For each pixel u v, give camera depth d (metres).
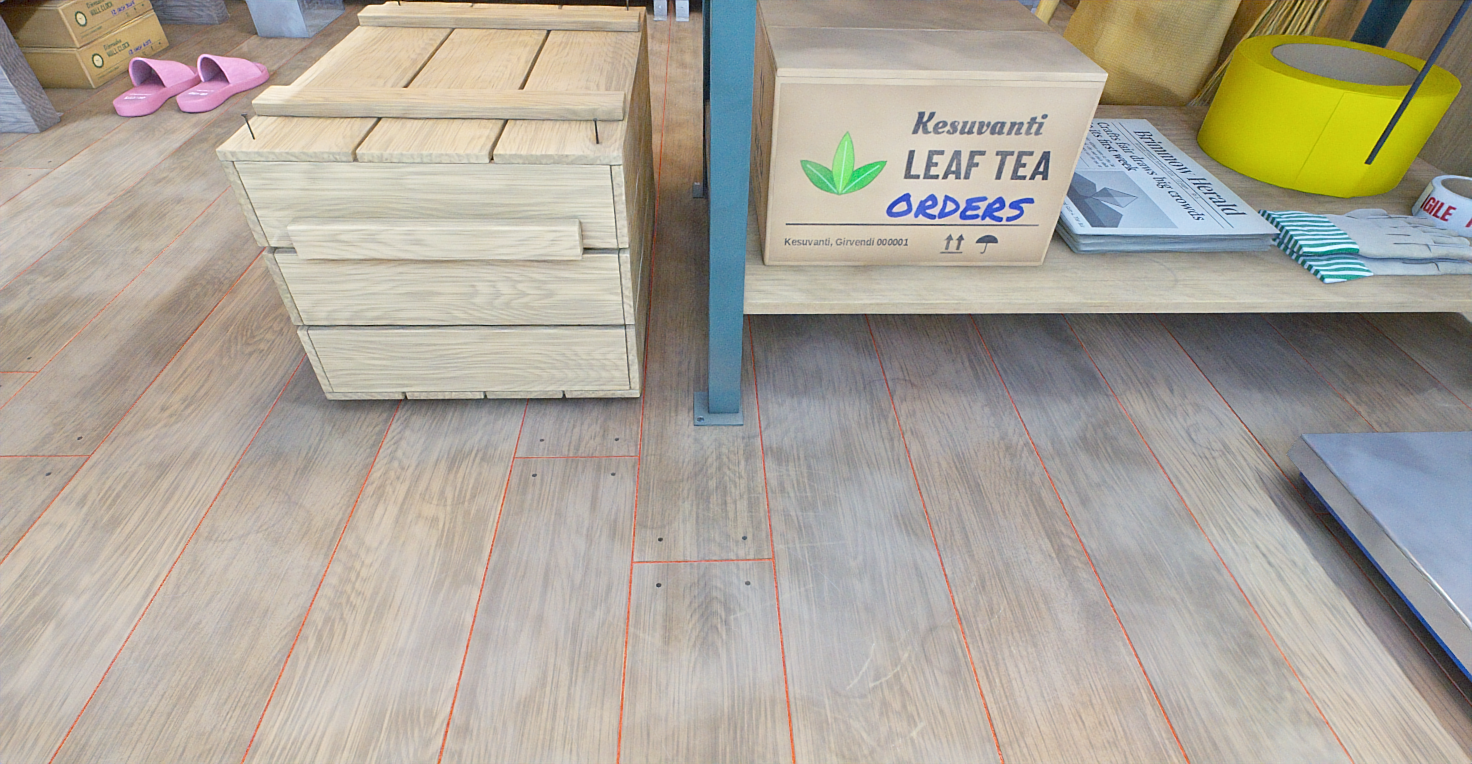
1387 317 1.214
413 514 0.844
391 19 1.047
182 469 0.883
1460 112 1.310
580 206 0.794
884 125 0.823
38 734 0.648
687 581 0.789
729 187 0.772
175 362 1.029
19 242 1.248
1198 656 0.742
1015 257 0.945
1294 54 1.237
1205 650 0.747
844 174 0.859
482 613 0.752
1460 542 0.764
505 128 0.799
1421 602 0.737
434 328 0.895
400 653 0.716
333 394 0.948
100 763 0.632
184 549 0.799
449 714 0.675
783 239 0.911
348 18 2.265
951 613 0.770
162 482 0.867
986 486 0.905
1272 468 0.944
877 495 0.889
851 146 0.837
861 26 0.903
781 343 1.108
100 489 0.856
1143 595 0.794
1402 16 1.299
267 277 1.195
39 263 1.203
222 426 0.939
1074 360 1.100
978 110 0.818
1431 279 0.963
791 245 0.918
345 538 0.816
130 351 1.044
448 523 0.836
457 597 0.765
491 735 0.661
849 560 0.816
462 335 0.898
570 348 0.919
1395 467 0.843
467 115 0.810
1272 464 0.950
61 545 0.796
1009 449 0.955
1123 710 0.697
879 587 0.791
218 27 2.156
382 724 0.665
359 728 0.661
